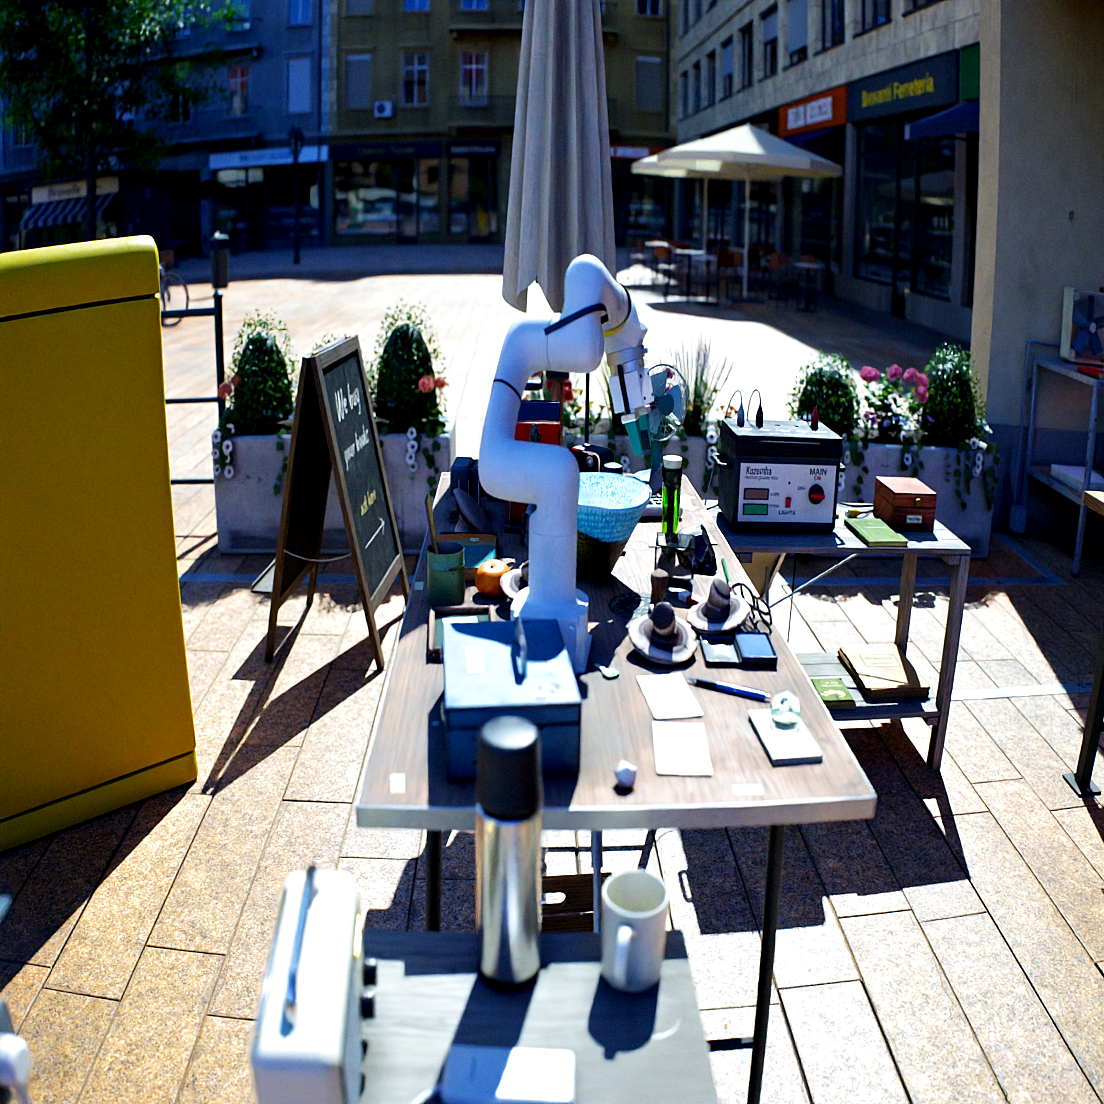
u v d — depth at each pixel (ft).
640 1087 2.980
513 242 9.257
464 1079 2.941
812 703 4.560
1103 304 15.212
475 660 4.220
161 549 8.033
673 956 3.580
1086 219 14.811
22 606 7.156
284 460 14.046
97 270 7.141
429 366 14.494
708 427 14.186
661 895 3.474
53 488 7.205
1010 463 15.891
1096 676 8.223
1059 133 14.419
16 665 7.185
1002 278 15.105
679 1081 2.998
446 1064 3.005
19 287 6.678
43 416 7.034
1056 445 15.818
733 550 8.337
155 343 7.650
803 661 9.878
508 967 3.356
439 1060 3.083
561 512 4.777
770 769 4.014
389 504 12.252
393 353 14.233
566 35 8.623
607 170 9.108
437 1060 3.083
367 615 10.809
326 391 10.340
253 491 14.241
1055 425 15.793
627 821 3.779
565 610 4.886
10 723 7.209
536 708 3.869
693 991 3.398
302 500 11.260
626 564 6.338
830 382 14.539
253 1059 2.392
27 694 7.294
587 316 4.930
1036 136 14.444
